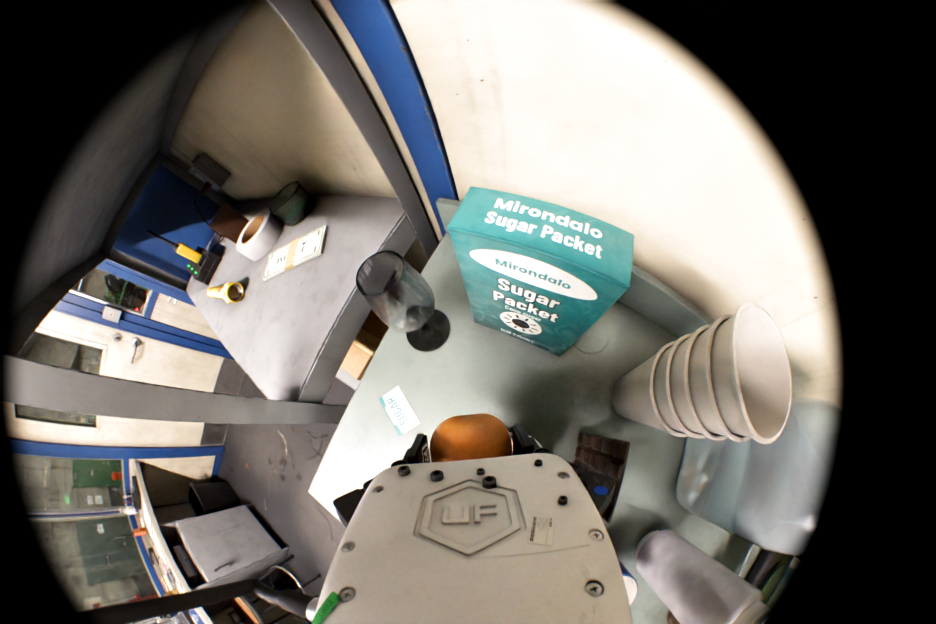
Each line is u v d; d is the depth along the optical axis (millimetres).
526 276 157
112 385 86
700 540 150
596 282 118
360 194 370
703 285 140
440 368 323
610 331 260
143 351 856
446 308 334
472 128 159
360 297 332
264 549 1184
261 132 224
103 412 80
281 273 379
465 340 319
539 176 182
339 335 334
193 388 1305
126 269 368
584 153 125
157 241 436
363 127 167
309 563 1297
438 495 89
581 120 95
